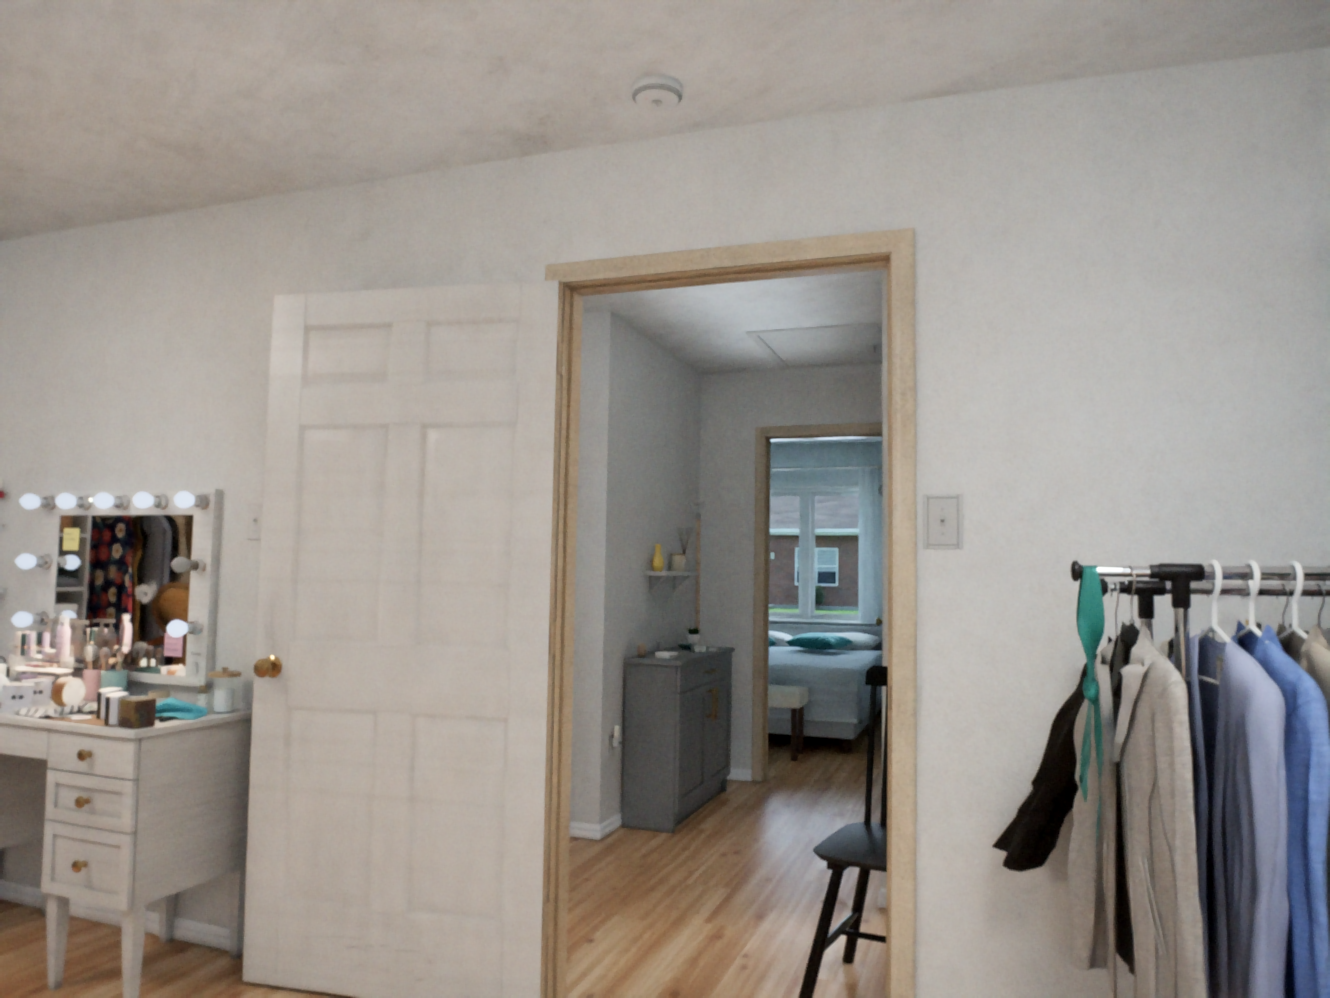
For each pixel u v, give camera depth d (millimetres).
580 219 2694
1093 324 2210
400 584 2662
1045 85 2290
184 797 2660
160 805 2581
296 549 2743
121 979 2666
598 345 4435
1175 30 2047
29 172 2908
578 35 2134
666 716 4425
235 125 2591
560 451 2654
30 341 3433
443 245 2845
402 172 2899
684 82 2335
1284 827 1343
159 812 2577
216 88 2386
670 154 2616
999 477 2254
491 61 2250
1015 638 2211
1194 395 2124
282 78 2336
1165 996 1407
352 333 2766
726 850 4110
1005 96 2321
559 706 2626
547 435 2610
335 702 2673
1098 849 1777
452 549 2641
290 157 2797
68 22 2084
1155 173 2189
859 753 6411
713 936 3123
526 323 2650
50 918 2588
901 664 2286
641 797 4433
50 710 2756
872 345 4954
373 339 2746
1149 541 2131
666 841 4233
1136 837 1511
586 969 2842
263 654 2731
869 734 2942
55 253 3428
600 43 2165
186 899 2975
